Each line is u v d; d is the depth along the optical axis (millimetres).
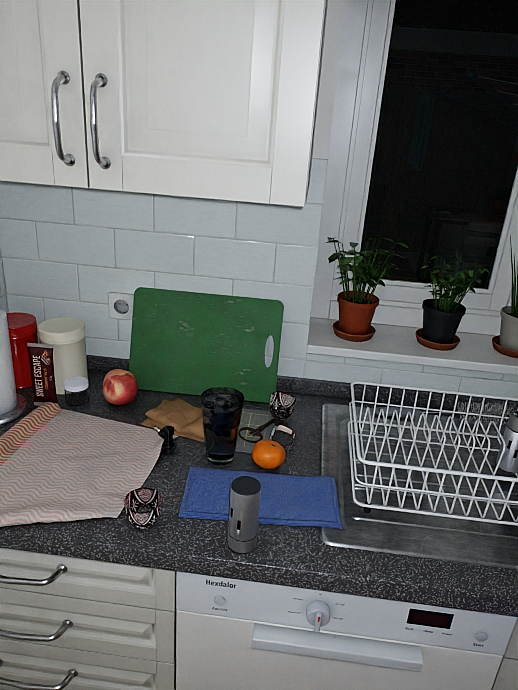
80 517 981
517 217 1447
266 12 843
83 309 1458
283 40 850
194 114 908
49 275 1429
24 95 925
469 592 899
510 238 1408
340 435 1304
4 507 1002
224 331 1397
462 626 963
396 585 908
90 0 857
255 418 1336
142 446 1203
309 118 890
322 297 1563
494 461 1249
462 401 1428
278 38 853
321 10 829
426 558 960
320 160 1248
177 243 1360
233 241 1343
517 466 1164
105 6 858
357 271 1342
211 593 995
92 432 1239
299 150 911
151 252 1376
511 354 1417
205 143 927
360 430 1282
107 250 1386
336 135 1391
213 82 885
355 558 949
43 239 1392
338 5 1125
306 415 1369
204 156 938
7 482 1067
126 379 1321
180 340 1407
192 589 997
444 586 906
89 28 872
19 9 875
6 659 1156
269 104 896
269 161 927
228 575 939
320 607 961
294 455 1212
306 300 1383
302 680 1067
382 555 959
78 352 1364
